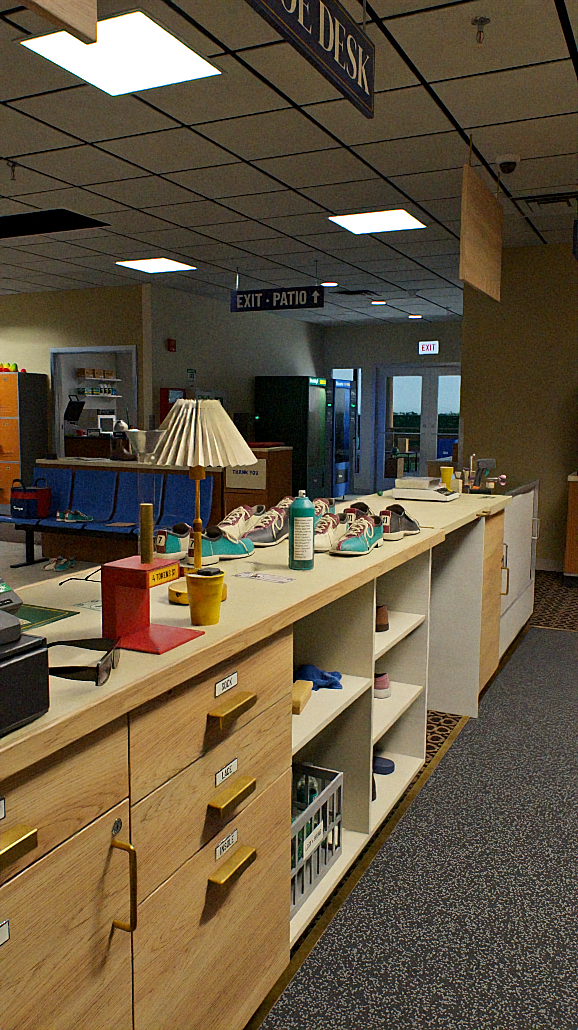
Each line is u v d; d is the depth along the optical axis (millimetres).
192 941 1399
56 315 9366
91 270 7971
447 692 3558
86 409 13864
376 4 2727
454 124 3870
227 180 4823
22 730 985
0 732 962
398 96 3519
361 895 2215
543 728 3402
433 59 3149
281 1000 1817
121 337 8987
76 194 5167
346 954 1973
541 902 2190
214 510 6406
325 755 2349
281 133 4000
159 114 3757
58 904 1073
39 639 1014
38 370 9574
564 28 2897
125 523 6426
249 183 4882
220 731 1445
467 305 6902
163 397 8993
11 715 959
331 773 2190
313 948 1995
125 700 1138
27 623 1467
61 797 1066
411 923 2095
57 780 1056
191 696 1348
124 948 1216
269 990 1704
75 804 1092
